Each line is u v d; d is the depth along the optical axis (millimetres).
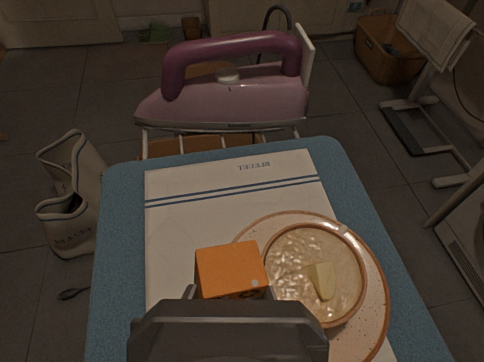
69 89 2006
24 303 1206
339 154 479
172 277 351
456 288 1296
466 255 1278
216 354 146
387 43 2383
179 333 162
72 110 1885
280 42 440
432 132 1870
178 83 456
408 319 336
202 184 432
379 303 329
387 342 319
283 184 437
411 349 318
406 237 1434
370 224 406
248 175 444
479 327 1207
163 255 367
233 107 482
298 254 317
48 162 1185
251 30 2201
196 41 426
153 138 1763
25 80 2048
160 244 375
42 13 2103
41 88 2003
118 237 383
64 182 1304
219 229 391
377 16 2240
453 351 1153
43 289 1240
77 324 1166
